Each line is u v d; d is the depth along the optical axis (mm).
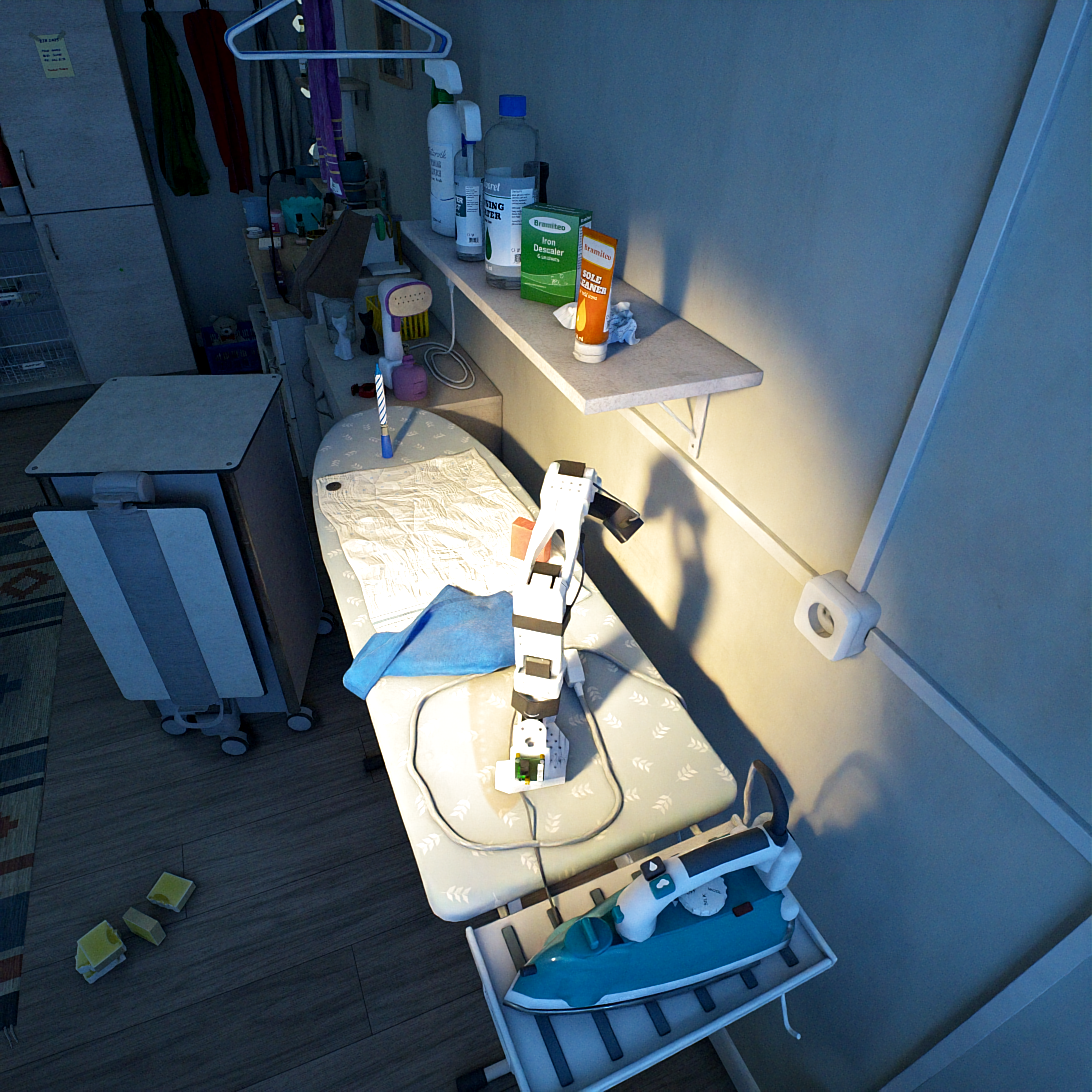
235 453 1451
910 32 558
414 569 1122
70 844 1654
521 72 1231
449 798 807
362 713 2012
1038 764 604
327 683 2093
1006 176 506
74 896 1557
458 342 1969
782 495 849
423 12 1631
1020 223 517
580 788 824
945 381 597
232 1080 1298
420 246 1215
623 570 1311
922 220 593
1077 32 439
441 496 1284
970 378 587
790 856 637
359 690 934
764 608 933
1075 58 452
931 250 592
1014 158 497
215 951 1485
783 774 976
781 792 637
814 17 641
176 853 1655
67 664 2101
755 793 1055
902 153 594
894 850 799
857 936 896
